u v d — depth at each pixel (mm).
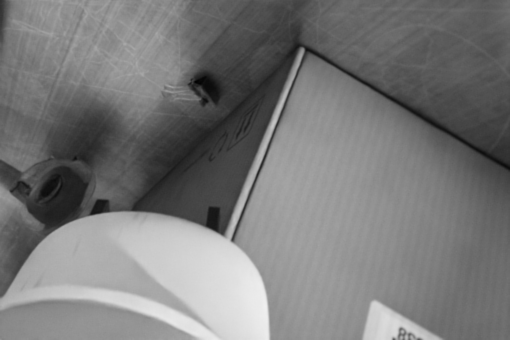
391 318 203
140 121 377
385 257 213
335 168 224
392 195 226
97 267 128
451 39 209
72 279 126
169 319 99
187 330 99
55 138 472
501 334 213
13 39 365
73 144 465
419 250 219
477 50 208
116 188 504
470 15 197
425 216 227
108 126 406
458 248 224
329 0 220
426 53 220
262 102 255
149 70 321
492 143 243
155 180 448
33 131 483
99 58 335
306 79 240
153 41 296
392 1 207
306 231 208
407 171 234
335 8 222
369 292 205
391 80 240
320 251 206
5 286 582
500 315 216
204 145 335
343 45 236
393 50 226
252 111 264
